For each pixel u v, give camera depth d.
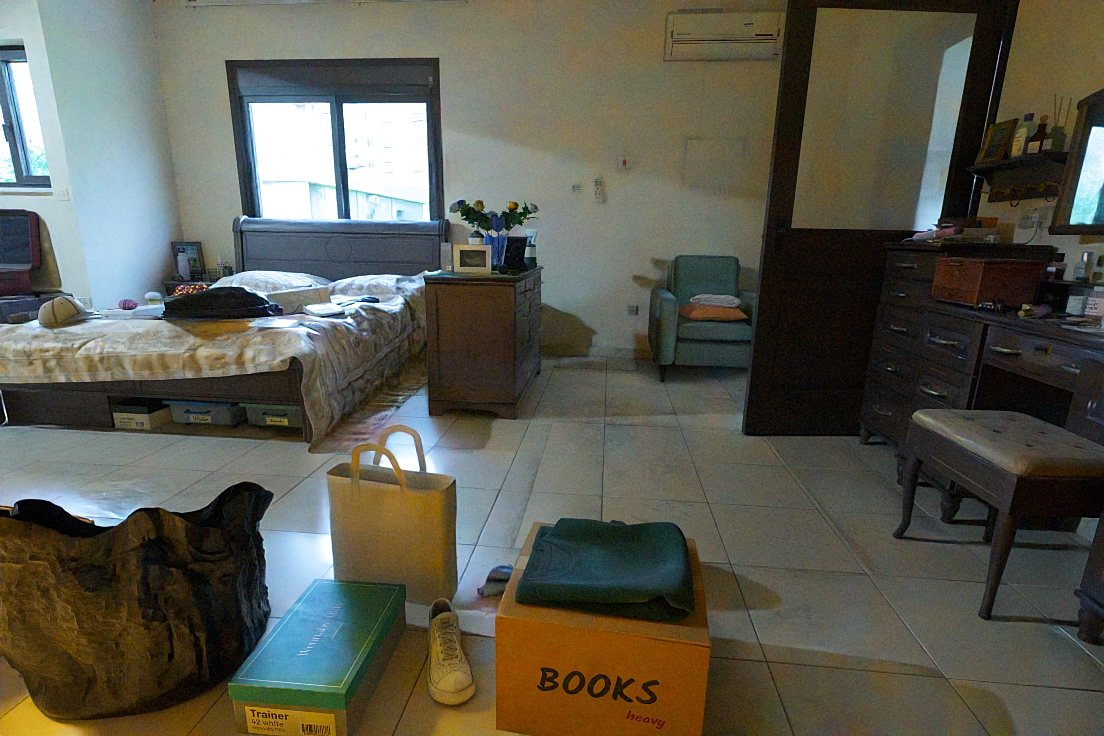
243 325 2.648
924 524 1.946
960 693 1.215
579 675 1.034
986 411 1.722
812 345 2.700
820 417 2.791
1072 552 1.786
